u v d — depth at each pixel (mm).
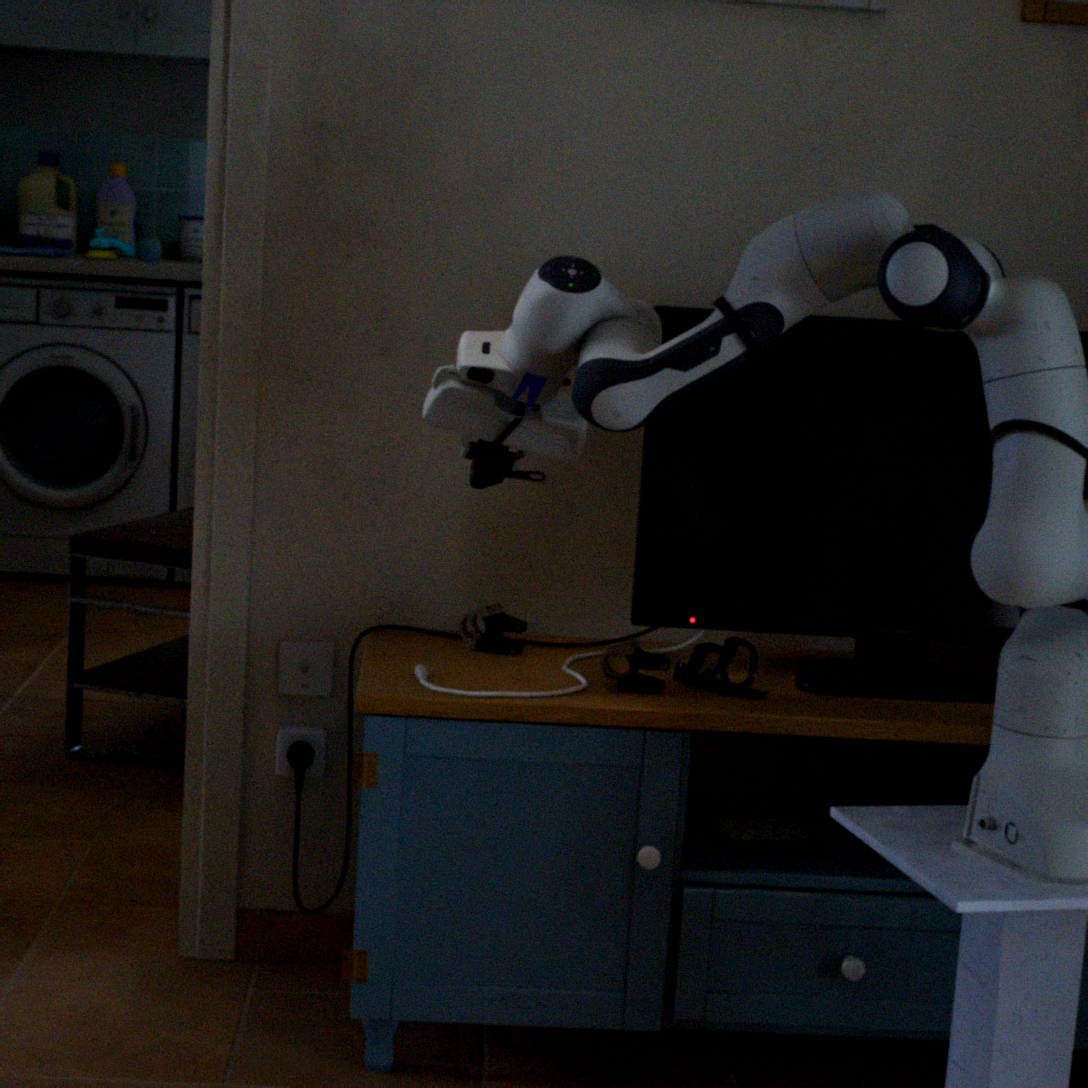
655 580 2883
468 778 2711
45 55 6283
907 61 2999
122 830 3771
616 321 2489
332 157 2989
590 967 2761
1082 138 3028
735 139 3008
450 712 2681
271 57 2954
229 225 2987
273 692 3116
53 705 4616
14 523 5949
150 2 5959
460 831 2723
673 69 2988
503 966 2756
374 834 2712
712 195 3020
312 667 3101
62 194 6346
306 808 3148
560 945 2754
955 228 3042
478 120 2989
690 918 2749
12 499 5937
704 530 2874
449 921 2743
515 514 3086
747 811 2994
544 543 3095
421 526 3084
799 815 3041
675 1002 2768
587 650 3017
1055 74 3011
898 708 2781
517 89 2984
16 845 3651
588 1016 2766
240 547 3066
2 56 6278
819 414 2853
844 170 3022
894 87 3005
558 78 2983
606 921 2751
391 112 2982
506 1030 2978
